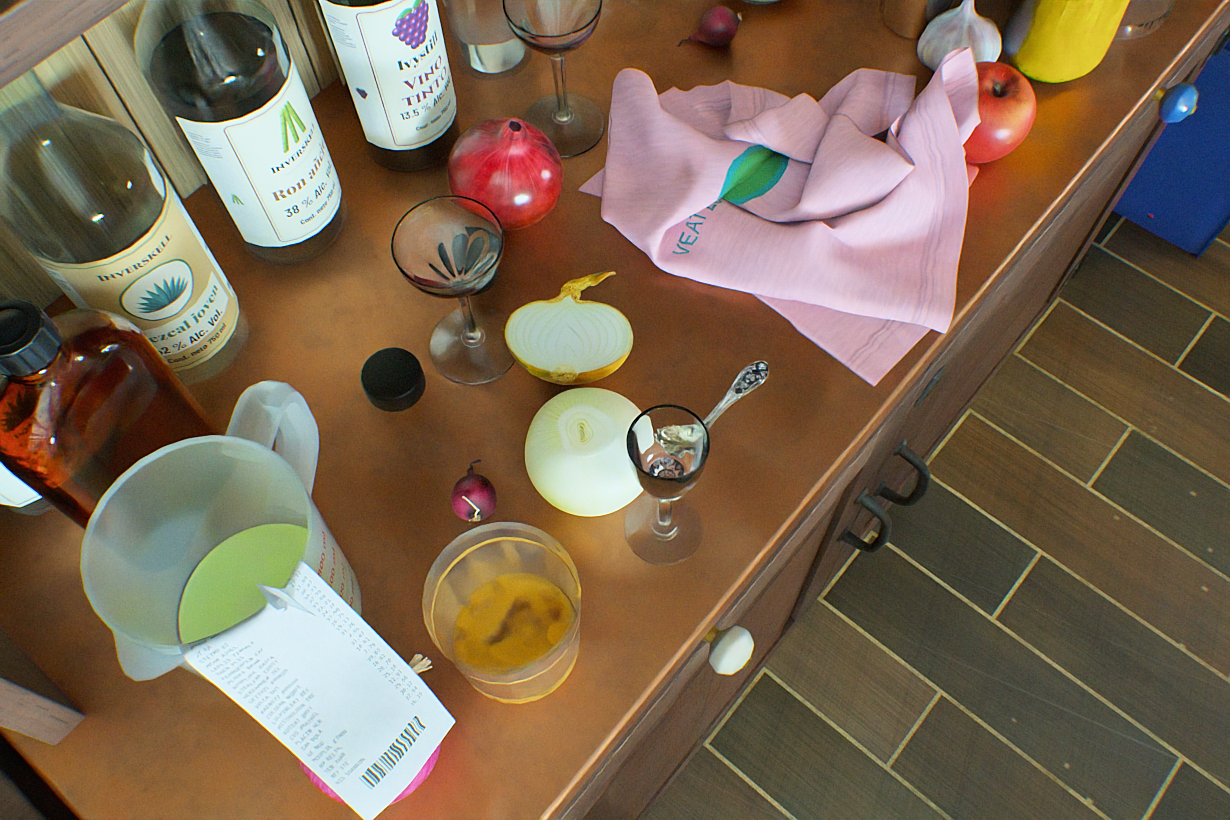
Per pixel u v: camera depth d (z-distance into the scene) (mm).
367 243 777
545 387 722
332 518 683
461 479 669
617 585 660
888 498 1218
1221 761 1491
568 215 785
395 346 738
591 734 621
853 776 1489
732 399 705
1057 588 1601
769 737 1513
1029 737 1508
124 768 618
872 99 807
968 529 1644
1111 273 1844
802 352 730
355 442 707
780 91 833
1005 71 766
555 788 608
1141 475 1679
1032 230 773
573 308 703
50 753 623
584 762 614
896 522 1651
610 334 694
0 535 683
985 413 1731
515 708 628
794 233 740
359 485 693
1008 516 1653
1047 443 1706
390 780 554
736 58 849
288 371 731
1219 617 1579
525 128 727
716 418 695
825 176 749
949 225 764
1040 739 1507
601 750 618
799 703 1533
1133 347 1779
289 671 540
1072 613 1584
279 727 543
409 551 672
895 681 1545
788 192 780
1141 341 1784
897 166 736
